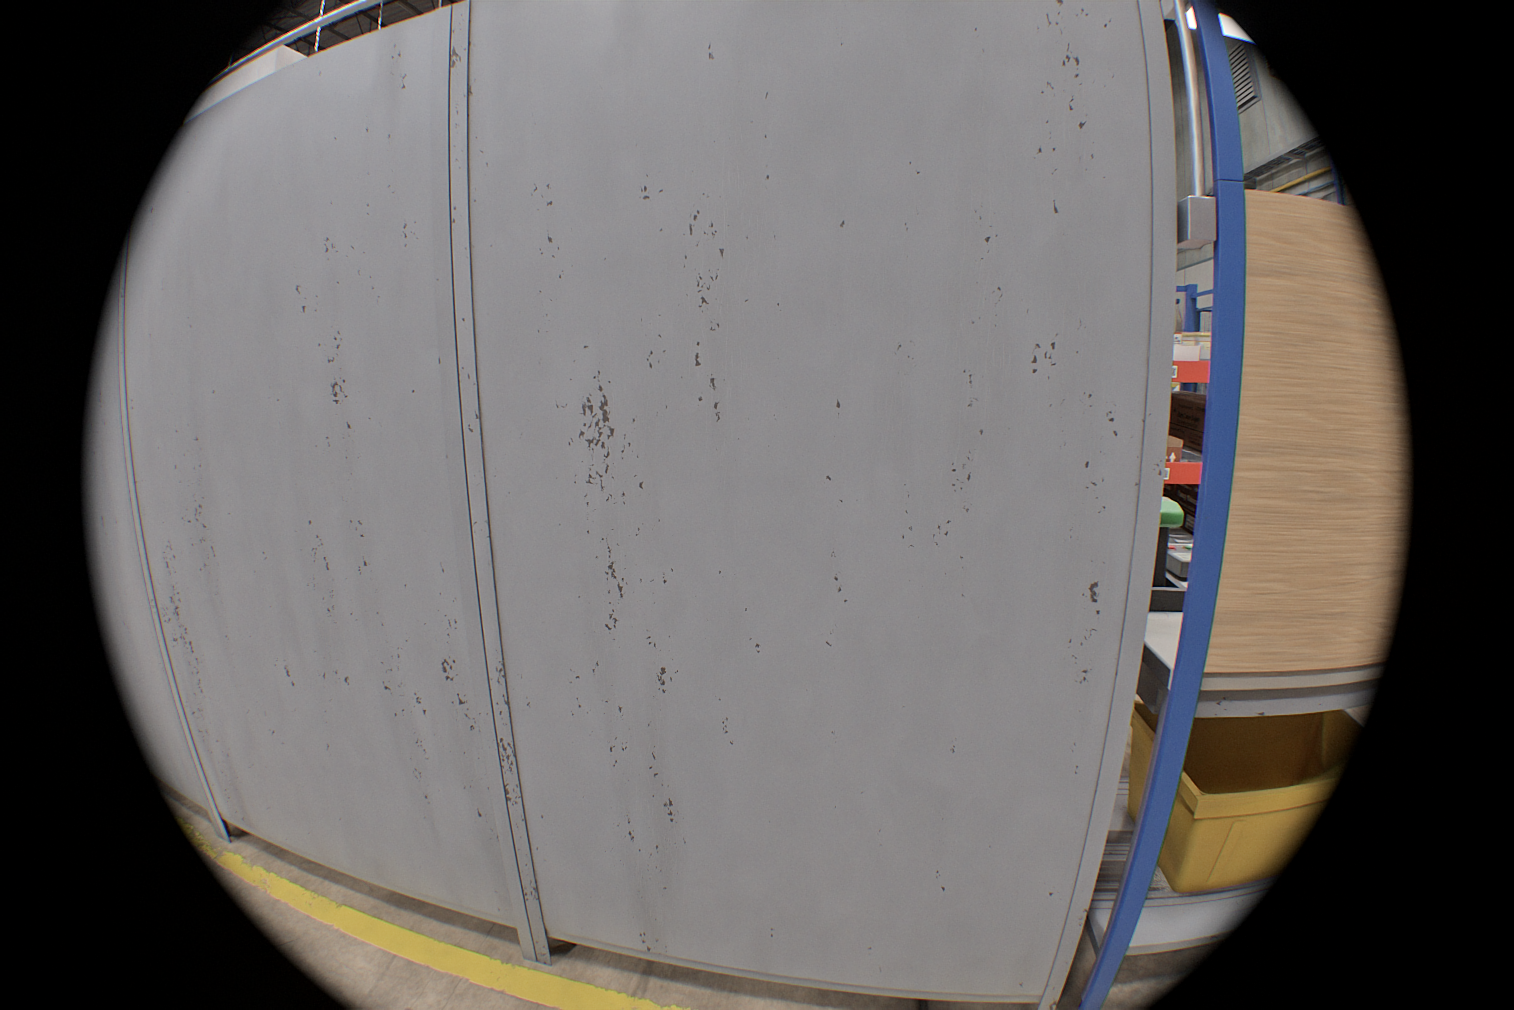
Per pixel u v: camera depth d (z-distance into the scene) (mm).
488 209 915
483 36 869
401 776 1160
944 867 945
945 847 939
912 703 908
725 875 1034
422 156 923
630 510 950
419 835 1182
